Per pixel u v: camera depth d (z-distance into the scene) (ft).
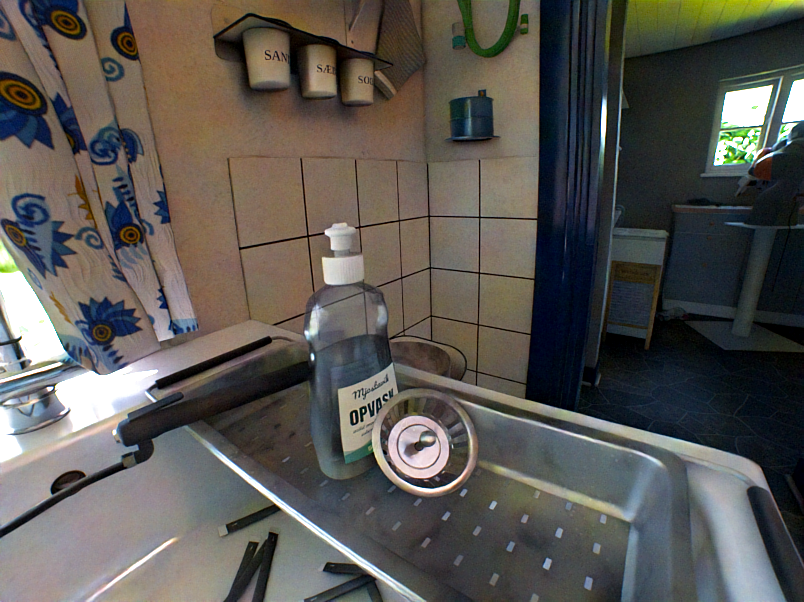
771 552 0.560
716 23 7.723
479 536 0.817
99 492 1.044
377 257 2.975
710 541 0.632
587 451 0.879
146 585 1.085
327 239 2.514
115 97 1.215
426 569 0.743
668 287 9.388
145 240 1.366
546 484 0.947
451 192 3.296
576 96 2.447
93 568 1.043
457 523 0.859
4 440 0.970
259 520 1.353
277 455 1.128
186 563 1.163
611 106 5.009
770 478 3.911
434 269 3.623
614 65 4.833
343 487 0.993
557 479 0.931
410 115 3.096
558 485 0.929
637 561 0.701
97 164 1.200
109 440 1.060
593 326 6.034
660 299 10.620
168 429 0.935
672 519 0.623
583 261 2.753
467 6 2.646
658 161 10.084
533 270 3.037
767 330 7.847
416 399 1.184
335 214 2.539
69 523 0.988
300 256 2.347
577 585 0.682
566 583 0.688
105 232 1.257
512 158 2.889
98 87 1.149
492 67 2.793
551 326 3.030
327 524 0.672
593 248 2.692
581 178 2.599
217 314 1.960
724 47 8.561
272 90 1.860
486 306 3.390
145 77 1.484
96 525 1.042
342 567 1.135
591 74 2.355
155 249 1.404
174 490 1.238
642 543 0.723
